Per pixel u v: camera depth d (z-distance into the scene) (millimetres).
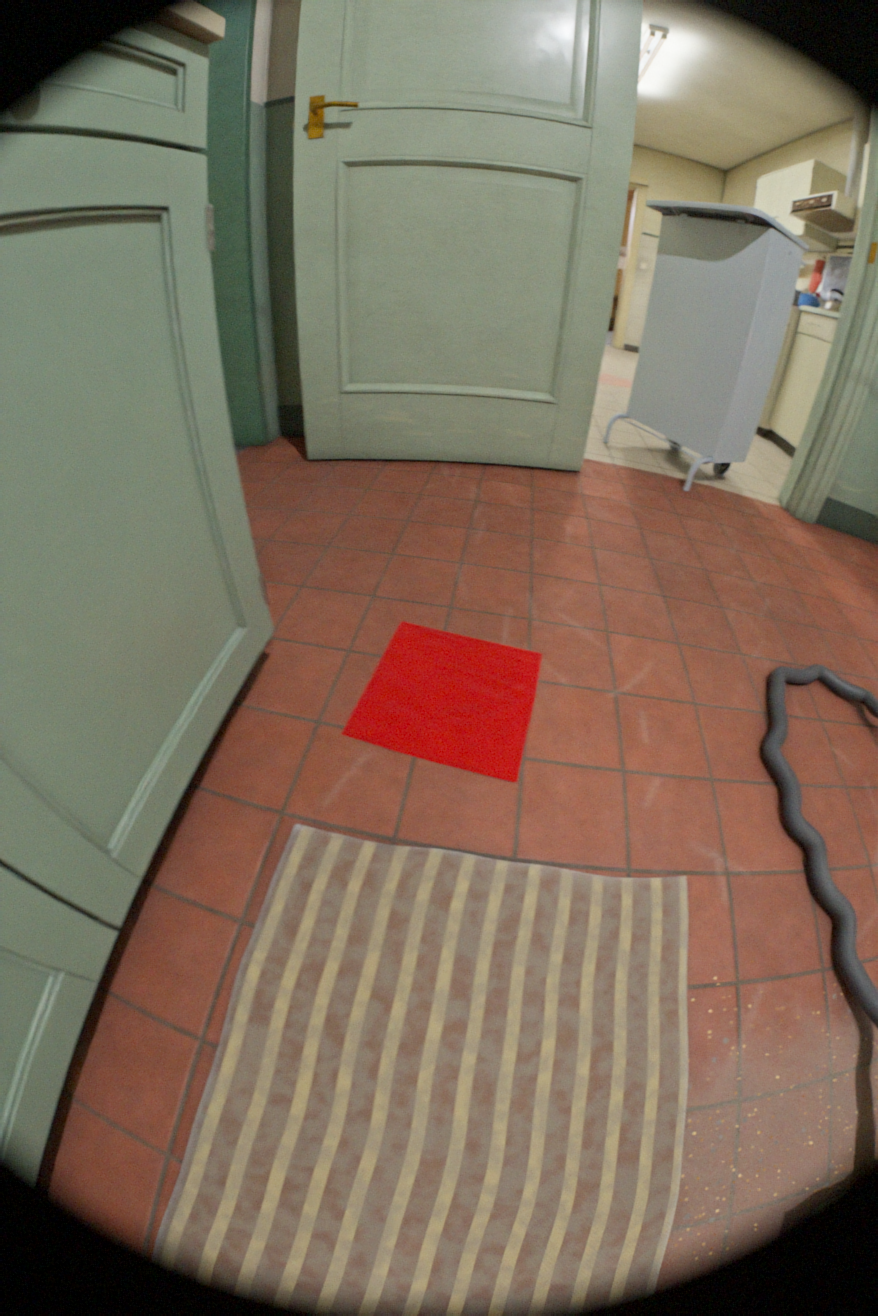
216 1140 240
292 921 434
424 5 411
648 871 499
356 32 467
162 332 308
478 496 1200
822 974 363
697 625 857
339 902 457
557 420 1258
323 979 391
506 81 583
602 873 500
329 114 639
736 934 426
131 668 370
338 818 543
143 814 386
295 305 1206
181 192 242
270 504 1131
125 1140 214
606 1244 167
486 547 1011
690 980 392
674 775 603
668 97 1701
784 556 1123
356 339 1097
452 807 564
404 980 398
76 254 186
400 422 1268
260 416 1383
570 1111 292
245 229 947
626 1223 183
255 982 377
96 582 311
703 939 427
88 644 311
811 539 1244
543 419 1258
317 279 965
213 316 358
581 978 402
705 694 720
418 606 850
